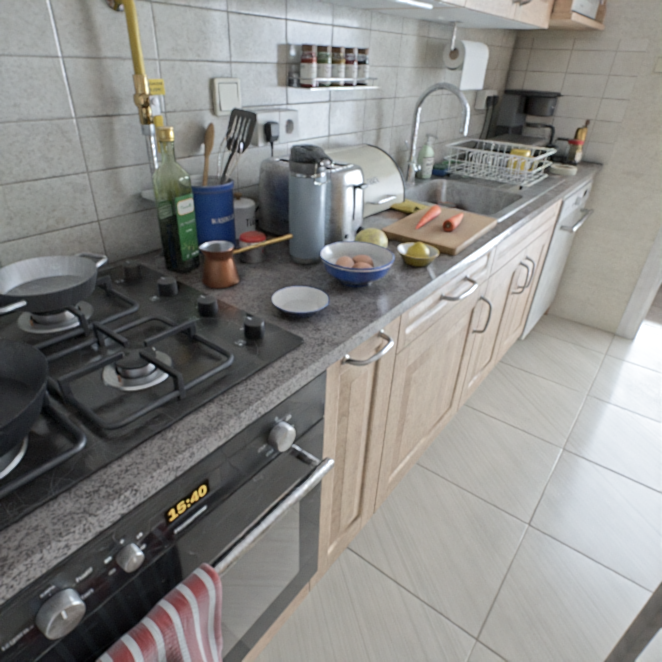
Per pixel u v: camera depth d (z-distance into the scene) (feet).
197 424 1.963
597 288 8.656
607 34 7.157
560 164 7.625
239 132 3.602
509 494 5.385
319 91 4.510
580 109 7.720
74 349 2.298
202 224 3.485
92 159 3.030
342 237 3.710
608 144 7.671
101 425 1.836
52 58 2.662
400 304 3.017
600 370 7.688
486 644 3.982
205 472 2.001
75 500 1.610
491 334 5.914
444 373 4.789
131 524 1.747
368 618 4.127
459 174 6.673
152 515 1.824
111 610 1.823
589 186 7.727
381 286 3.234
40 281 2.693
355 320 2.799
